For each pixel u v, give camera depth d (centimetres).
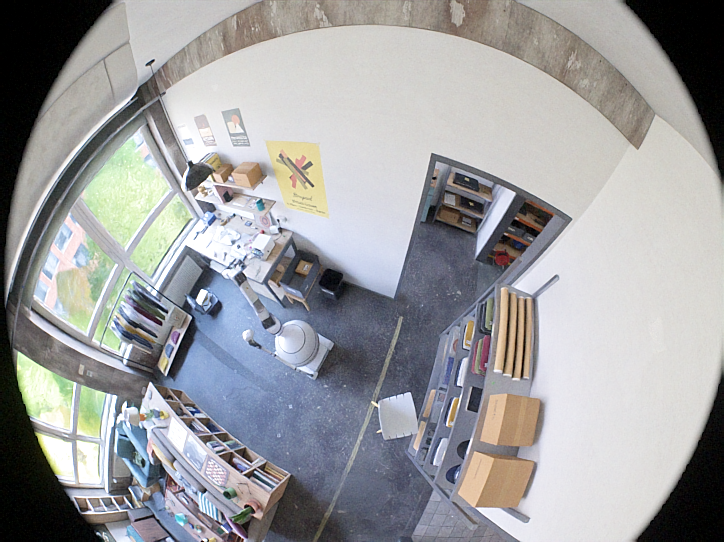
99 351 116.3
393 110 107.4
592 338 70.8
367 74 91.5
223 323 288.2
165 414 139.5
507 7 27.9
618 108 28.8
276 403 239.3
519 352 120.3
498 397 102.3
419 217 172.4
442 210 371.0
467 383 149.3
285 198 214.0
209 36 58.9
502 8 29.7
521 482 63.4
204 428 174.2
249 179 174.3
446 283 332.8
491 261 357.1
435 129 108.3
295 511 162.8
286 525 147.8
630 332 43.2
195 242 254.3
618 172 55.3
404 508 172.2
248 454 193.1
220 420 215.7
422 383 259.3
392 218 186.3
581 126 57.8
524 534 36.6
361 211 193.1
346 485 190.0
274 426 223.5
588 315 79.2
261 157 172.9
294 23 60.8
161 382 223.4
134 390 165.2
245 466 156.7
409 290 325.6
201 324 283.8
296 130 139.3
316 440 219.4
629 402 29.8
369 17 55.5
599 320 68.7
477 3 33.2
